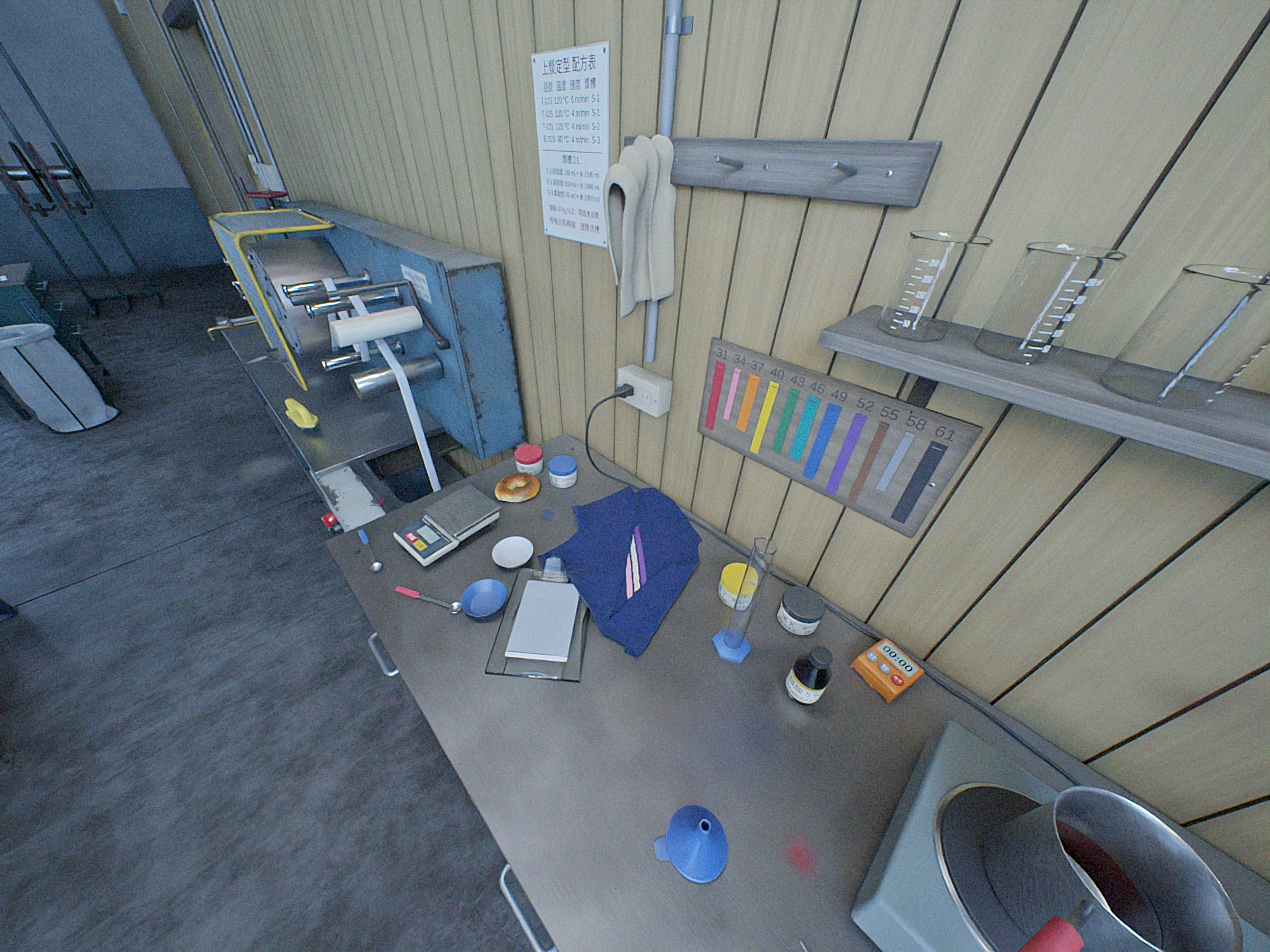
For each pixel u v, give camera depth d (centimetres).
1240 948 32.5
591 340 103.2
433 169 122.2
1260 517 41.4
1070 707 60.6
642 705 65.8
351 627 170.0
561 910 48.2
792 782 58.2
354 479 125.8
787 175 57.0
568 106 79.3
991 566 60.4
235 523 214.0
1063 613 56.5
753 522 89.8
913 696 67.5
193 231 600.7
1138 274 40.6
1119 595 51.5
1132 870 40.9
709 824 48.3
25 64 462.6
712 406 83.8
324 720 143.0
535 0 75.3
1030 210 43.8
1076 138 39.9
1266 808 50.0
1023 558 57.1
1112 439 46.4
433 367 122.2
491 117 95.9
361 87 132.4
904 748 61.7
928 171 47.1
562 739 61.9
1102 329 43.7
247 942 103.6
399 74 114.7
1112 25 36.2
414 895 110.4
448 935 105.0
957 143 45.6
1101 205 40.5
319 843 118.2
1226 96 33.9
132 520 214.5
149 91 480.6
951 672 71.6
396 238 130.0
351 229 131.5
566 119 80.9
